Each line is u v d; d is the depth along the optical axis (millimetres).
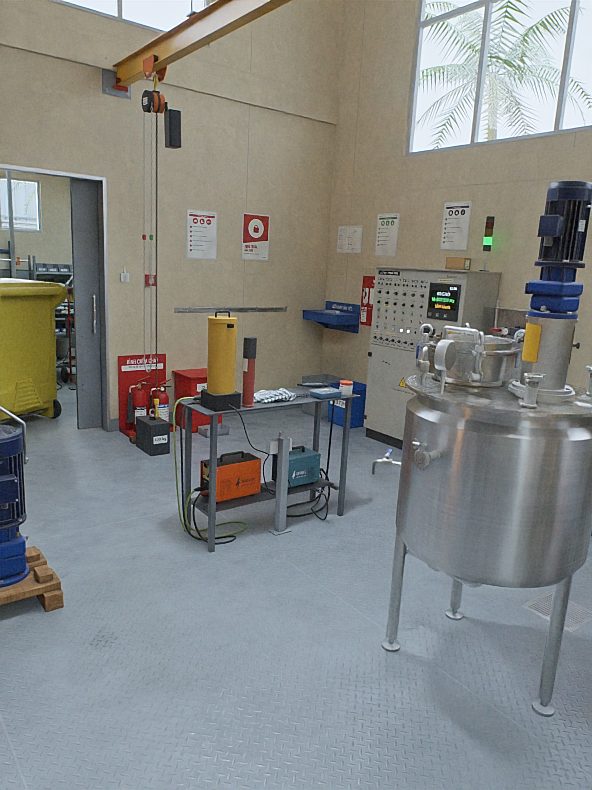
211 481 3192
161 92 5082
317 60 5941
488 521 1984
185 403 3268
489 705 2233
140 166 5104
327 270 6553
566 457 1925
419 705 2214
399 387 5255
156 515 3722
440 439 2042
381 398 5446
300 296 6417
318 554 3330
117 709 2116
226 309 5896
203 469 3484
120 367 5337
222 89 5382
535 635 2685
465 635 2657
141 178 5130
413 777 1898
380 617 2760
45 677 2256
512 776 1922
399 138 5563
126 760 1905
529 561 1992
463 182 5042
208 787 1823
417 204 5465
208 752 1952
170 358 5644
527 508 1950
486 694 2291
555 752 2028
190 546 3344
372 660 2454
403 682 2333
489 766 1956
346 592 2957
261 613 2742
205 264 5662
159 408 5453
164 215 5321
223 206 5651
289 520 3752
